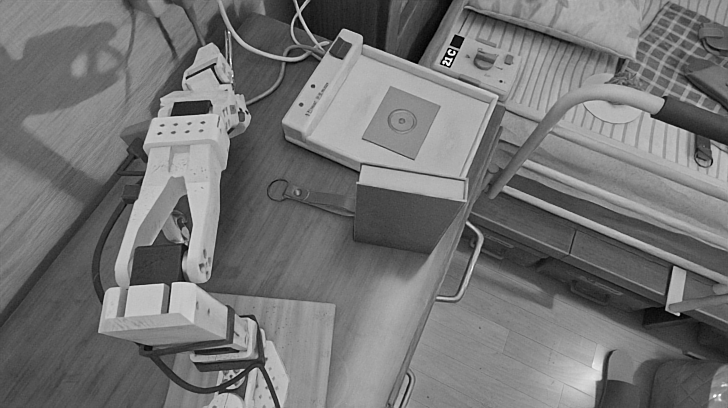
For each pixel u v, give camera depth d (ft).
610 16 2.696
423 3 2.671
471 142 1.835
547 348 3.849
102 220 1.721
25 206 1.484
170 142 0.950
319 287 1.622
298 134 1.755
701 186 1.948
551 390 3.707
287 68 2.053
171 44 1.820
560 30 2.804
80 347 1.523
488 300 4.018
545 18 2.794
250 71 2.042
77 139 1.571
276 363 1.434
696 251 2.973
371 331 1.559
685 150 2.650
